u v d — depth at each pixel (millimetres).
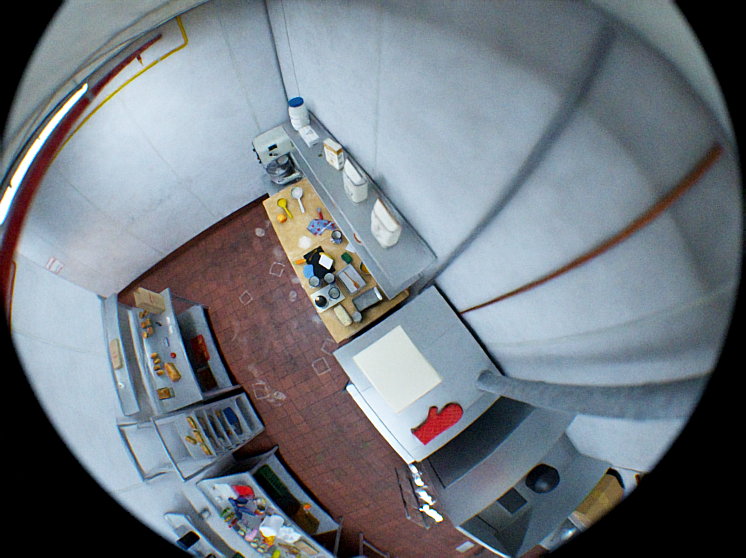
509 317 804
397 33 570
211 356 2019
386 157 1101
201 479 774
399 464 1627
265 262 2915
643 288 243
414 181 993
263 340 2395
